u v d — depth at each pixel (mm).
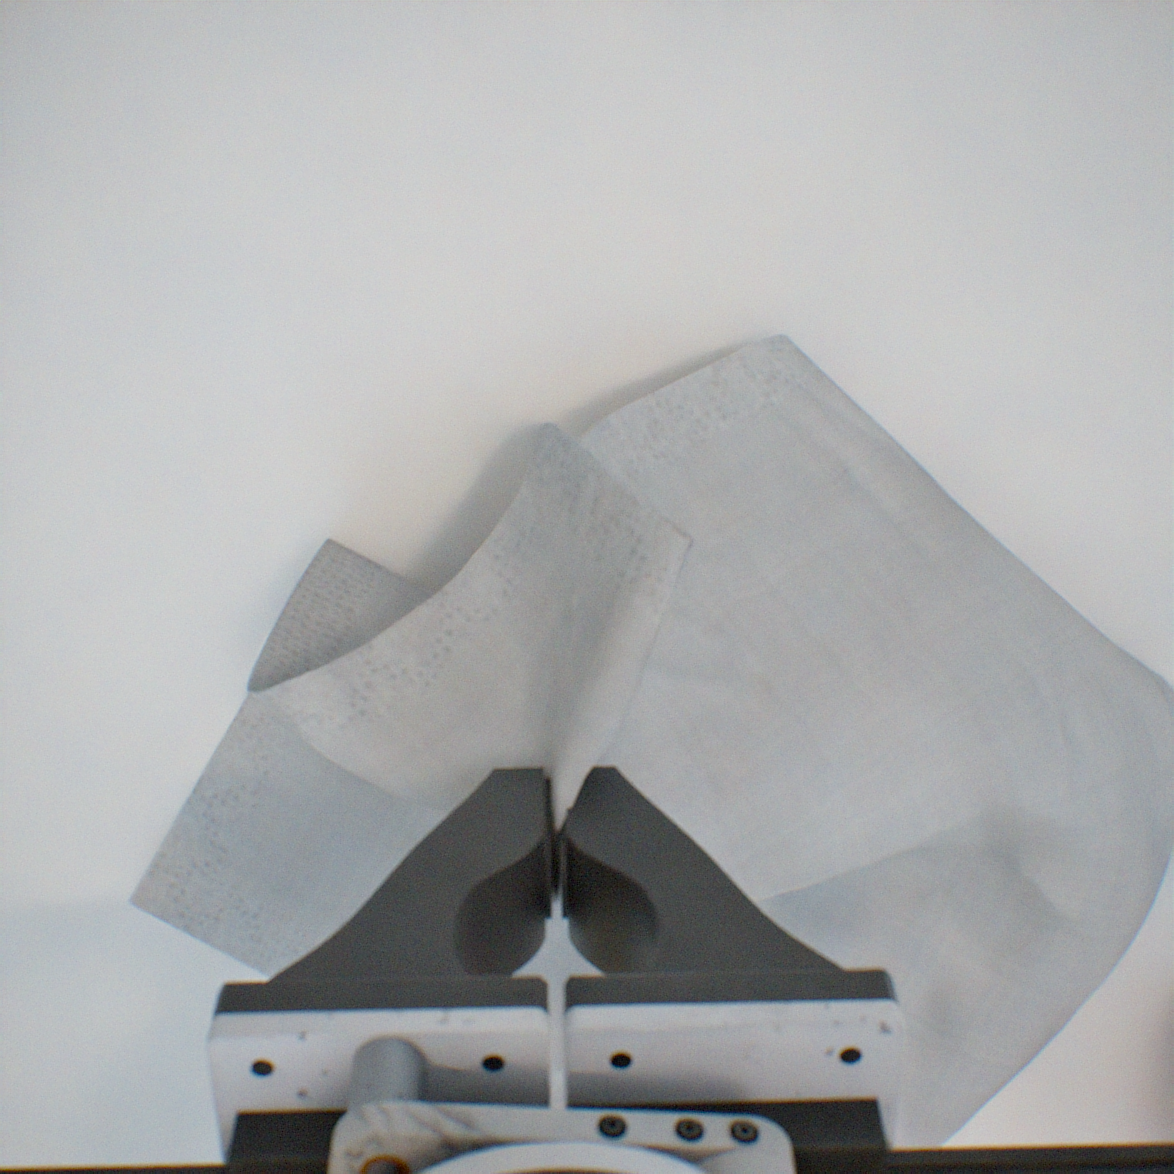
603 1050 225
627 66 375
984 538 364
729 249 380
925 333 385
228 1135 231
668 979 231
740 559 343
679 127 377
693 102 377
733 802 324
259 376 374
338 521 378
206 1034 386
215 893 382
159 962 383
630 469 341
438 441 378
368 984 231
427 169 373
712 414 353
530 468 329
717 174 378
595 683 285
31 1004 382
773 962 248
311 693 308
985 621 347
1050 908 367
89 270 369
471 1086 228
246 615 378
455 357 377
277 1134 226
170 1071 386
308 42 368
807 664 335
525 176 375
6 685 375
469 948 269
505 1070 227
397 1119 209
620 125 376
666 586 280
